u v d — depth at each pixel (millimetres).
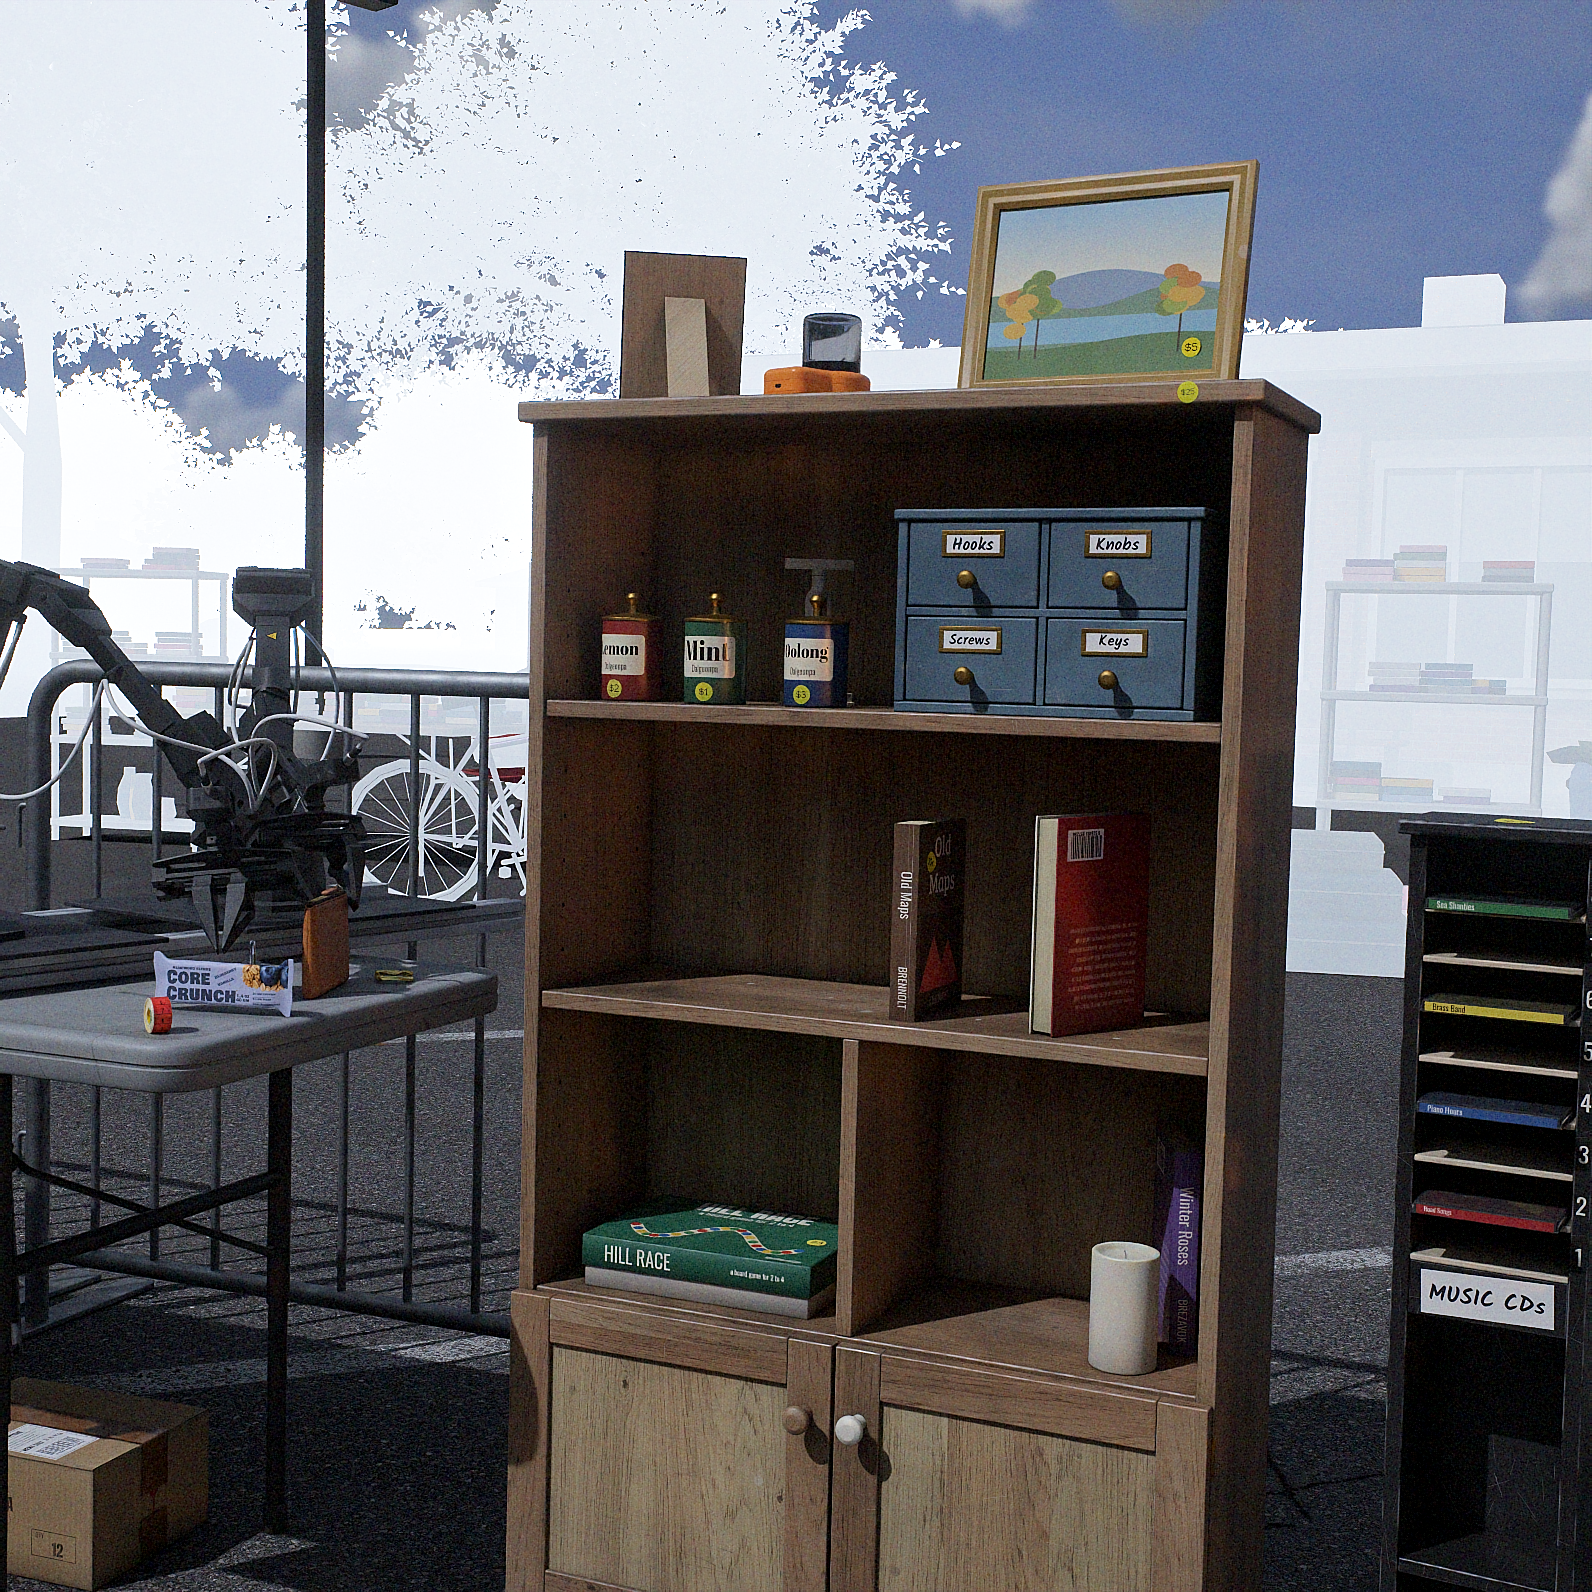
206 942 2544
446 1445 3003
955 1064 2392
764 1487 2213
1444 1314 1929
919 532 2120
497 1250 3974
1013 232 2208
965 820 2268
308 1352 3382
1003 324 2200
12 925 2471
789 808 2460
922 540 2119
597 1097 2444
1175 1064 2026
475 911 2894
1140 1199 2312
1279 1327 3635
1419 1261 1938
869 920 2426
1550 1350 1993
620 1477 2284
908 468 2376
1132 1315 2085
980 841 2365
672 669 2512
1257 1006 2115
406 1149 3167
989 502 2339
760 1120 2497
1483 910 1861
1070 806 2320
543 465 2270
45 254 34976
